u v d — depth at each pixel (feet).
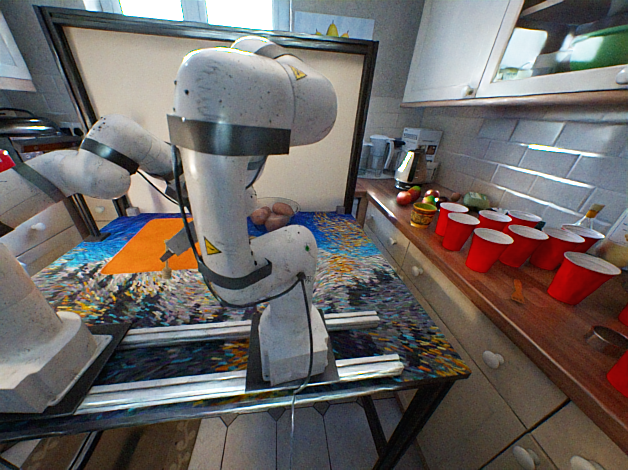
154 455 3.088
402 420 2.200
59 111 4.782
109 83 2.745
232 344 1.676
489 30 2.781
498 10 2.664
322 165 3.603
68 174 1.243
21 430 1.191
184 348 1.630
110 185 1.292
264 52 0.778
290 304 1.209
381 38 4.795
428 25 3.922
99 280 2.204
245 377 1.397
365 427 3.497
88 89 2.747
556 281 1.923
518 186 3.416
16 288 1.067
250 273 0.832
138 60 2.676
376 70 5.074
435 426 2.659
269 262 0.924
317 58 2.899
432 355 1.676
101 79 2.717
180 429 3.349
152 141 1.460
